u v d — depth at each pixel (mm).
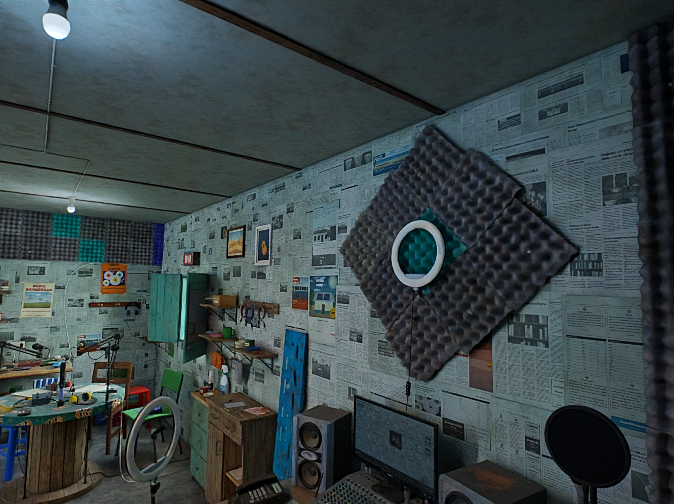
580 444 790
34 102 1764
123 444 4191
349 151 2330
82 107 1810
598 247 1264
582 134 1326
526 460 1399
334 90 1610
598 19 1147
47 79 1556
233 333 3472
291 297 2739
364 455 1843
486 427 1529
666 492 1083
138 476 1650
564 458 811
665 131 1124
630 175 1208
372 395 2040
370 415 1829
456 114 1741
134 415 3848
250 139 2188
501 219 1505
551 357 1357
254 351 2847
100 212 4727
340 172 2388
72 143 2301
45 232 4726
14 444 3447
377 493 1700
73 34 1264
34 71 1496
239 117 1895
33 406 3121
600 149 1279
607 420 755
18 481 3289
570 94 1364
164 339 4765
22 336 4570
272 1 1101
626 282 1199
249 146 2303
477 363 1579
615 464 742
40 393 3313
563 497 1297
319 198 2548
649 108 1161
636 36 1192
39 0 1109
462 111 1716
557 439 824
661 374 1098
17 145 2350
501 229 1527
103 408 3231
